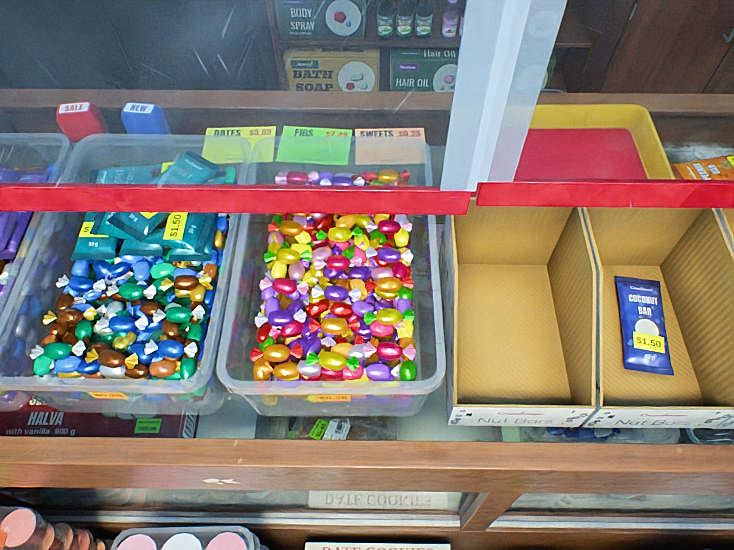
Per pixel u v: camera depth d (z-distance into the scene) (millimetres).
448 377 573
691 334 611
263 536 977
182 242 578
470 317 643
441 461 551
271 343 545
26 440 564
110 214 592
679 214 598
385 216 634
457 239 640
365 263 600
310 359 527
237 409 895
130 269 610
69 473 581
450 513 902
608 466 548
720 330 560
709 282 578
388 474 568
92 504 930
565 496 934
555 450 557
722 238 557
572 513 901
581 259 564
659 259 669
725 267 552
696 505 926
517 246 650
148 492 940
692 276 609
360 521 888
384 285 565
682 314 629
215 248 614
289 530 899
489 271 677
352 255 600
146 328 555
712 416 547
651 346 605
